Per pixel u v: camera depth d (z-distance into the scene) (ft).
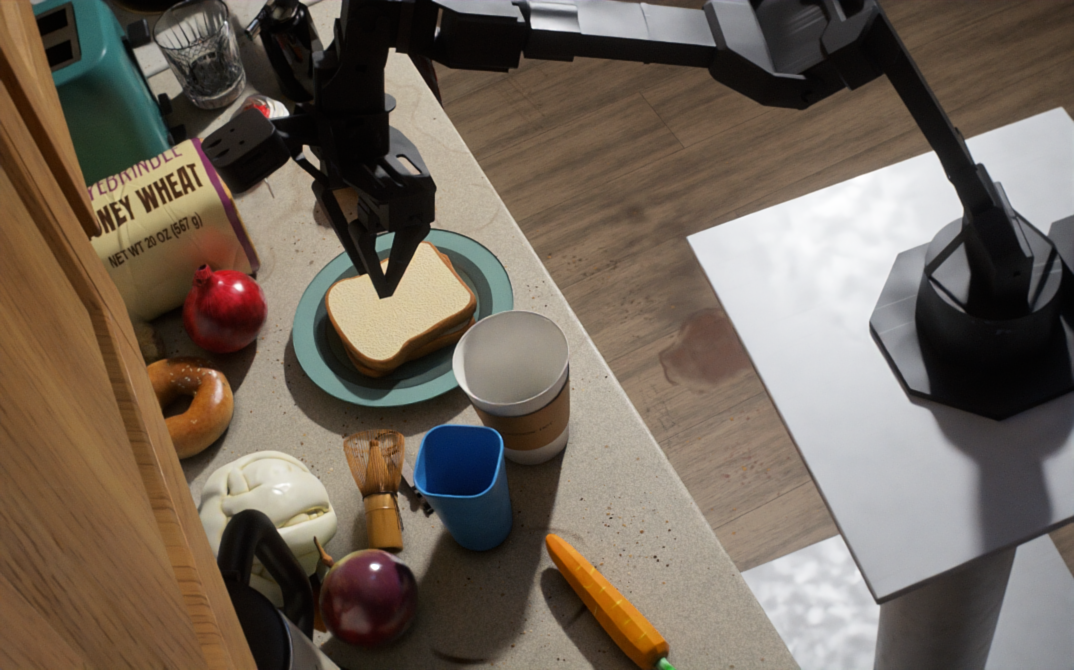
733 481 7.258
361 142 3.206
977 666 5.805
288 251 4.539
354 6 3.003
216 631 1.779
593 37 3.148
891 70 3.329
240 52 5.188
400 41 3.054
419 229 3.293
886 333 4.268
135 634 1.294
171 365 4.182
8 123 1.905
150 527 1.656
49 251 1.828
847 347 4.296
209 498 3.686
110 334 2.102
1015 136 4.703
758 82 3.195
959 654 5.587
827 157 8.480
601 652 3.553
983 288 4.015
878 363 4.243
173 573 1.664
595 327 7.981
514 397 3.999
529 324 3.804
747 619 3.545
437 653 3.620
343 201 4.633
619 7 3.229
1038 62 8.712
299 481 3.714
